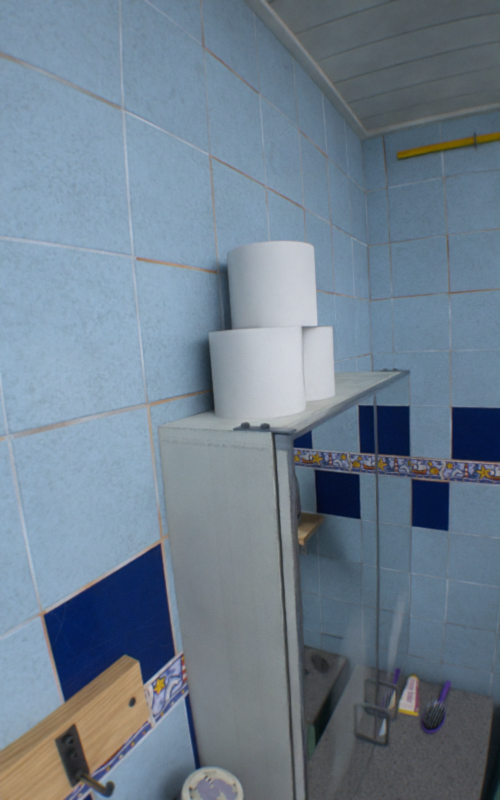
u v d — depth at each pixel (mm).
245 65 604
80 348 371
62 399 356
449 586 1211
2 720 296
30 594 326
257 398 454
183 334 493
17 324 319
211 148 535
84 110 363
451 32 689
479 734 1037
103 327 393
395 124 1073
